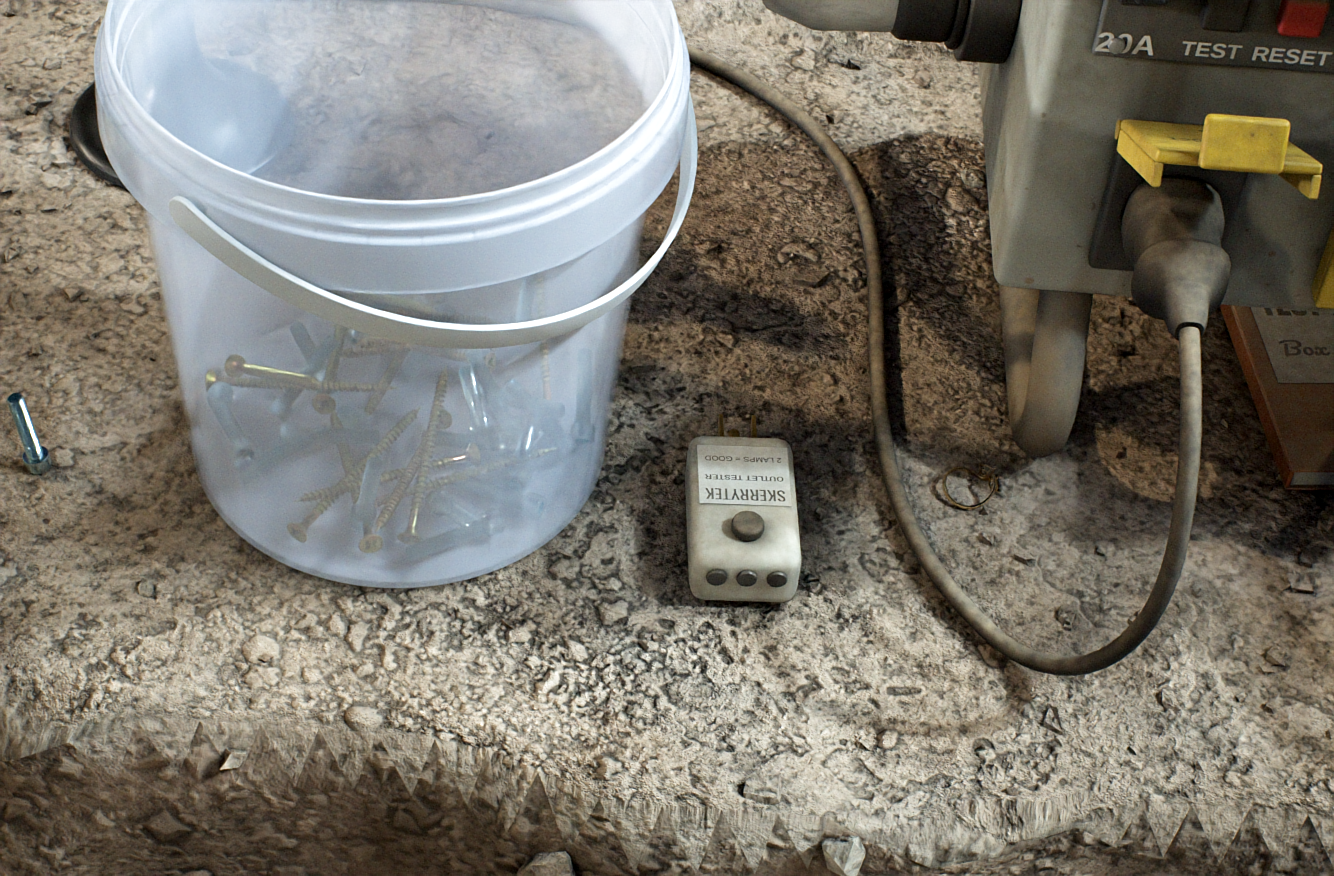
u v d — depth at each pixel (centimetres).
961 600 88.1
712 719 84.4
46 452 90.4
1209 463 95.3
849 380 97.3
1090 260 86.7
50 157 103.7
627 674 85.6
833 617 88.3
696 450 90.1
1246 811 83.0
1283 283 87.9
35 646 84.3
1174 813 83.0
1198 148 76.7
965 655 87.4
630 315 99.2
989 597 89.4
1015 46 88.2
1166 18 79.8
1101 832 83.0
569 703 84.4
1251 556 91.9
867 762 83.5
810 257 102.6
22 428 88.9
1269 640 88.9
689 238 102.9
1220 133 75.0
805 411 95.8
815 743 84.0
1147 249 81.6
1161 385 98.3
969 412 96.5
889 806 82.1
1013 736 84.8
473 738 82.8
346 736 82.8
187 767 83.0
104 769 83.0
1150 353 99.7
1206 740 85.3
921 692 86.0
